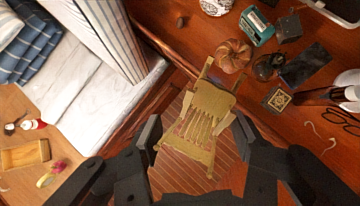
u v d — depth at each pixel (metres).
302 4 0.412
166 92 0.982
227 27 0.443
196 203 0.056
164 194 0.060
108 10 0.347
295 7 0.412
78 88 0.761
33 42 0.731
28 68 0.778
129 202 0.052
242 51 0.403
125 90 0.758
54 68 0.811
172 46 0.456
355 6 0.407
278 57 0.313
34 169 0.912
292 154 0.074
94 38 0.401
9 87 0.975
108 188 0.077
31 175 0.911
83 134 0.762
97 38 0.391
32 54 0.743
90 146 0.763
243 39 0.435
